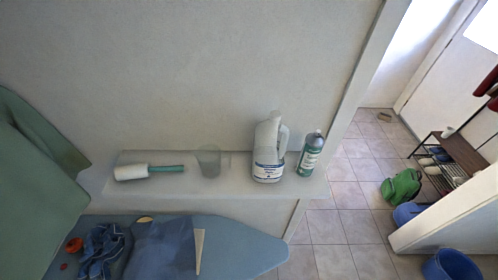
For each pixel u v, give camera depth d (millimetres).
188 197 747
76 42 556
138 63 599
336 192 2319
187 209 1246
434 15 2437
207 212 1278
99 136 804
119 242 1041
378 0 498
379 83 3062
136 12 508
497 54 2025
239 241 1098
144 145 844
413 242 1722
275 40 560
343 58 598
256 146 654
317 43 567
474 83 2219
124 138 814
